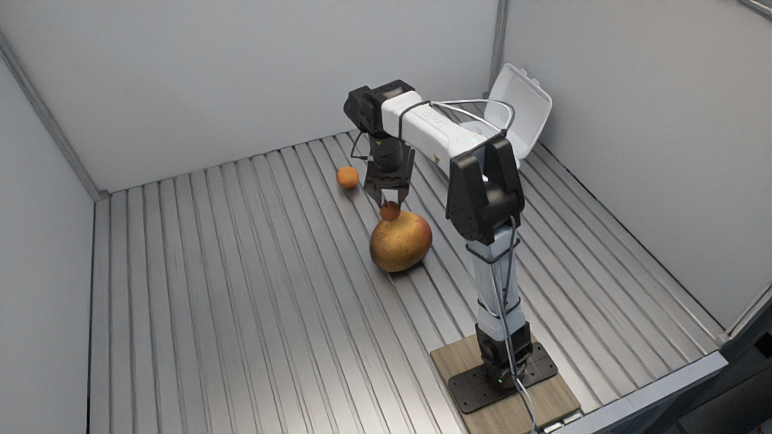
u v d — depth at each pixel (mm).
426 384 913
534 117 1283
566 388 884
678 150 965
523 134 1324
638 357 946
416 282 1076
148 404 891
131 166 1265
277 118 1342
